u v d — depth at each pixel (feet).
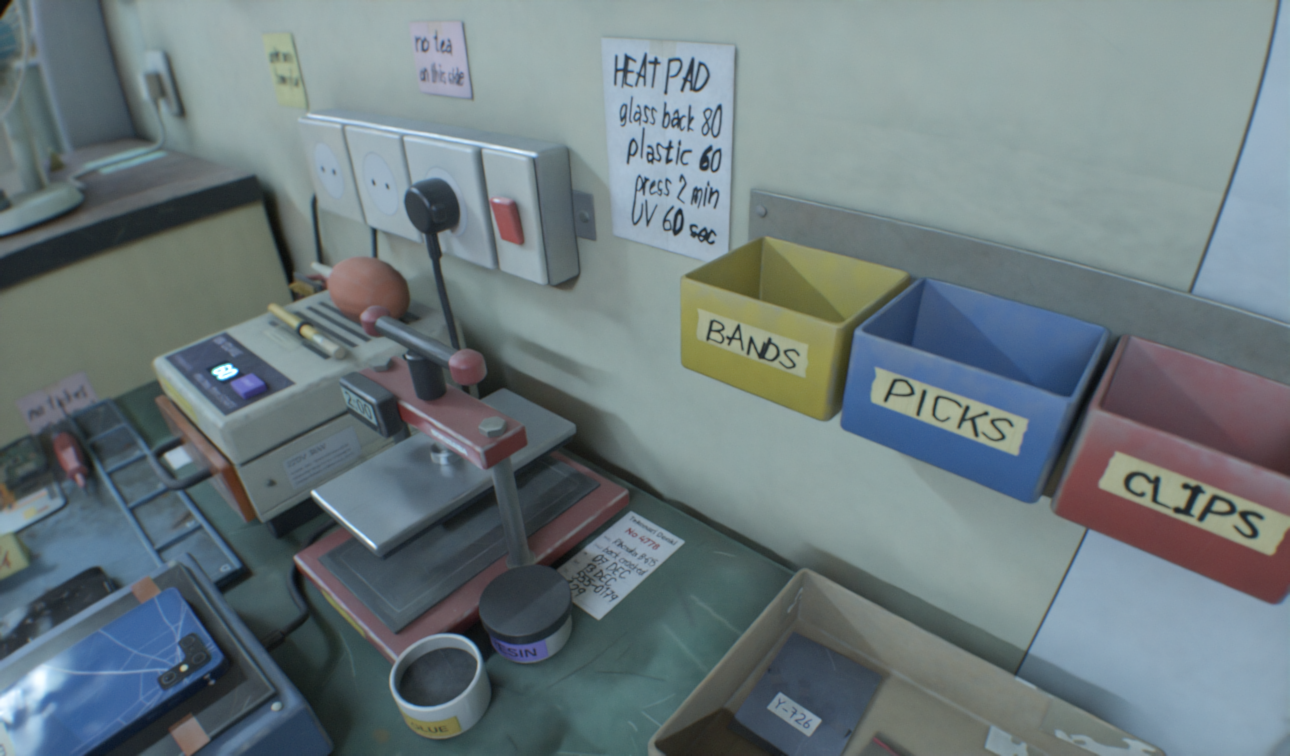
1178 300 0.803
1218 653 0.978
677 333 1.428
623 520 1.578
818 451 1.330
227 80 2.301
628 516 1.589
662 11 1.092
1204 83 0.687
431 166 1.507
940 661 1.140
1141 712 1.118
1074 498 0.769
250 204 2.370
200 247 2.285
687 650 1.285
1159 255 0.805
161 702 0.948
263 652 1.084
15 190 2.318
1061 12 0.748
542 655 1.248
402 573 1.358
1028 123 0.834
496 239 1.497
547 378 1.830
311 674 1.233
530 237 1.417
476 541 1.433
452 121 1.577
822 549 1.453
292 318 1.648
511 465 1.253
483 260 1.547
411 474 1.336
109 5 2.890
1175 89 0.710
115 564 1.439
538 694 1.208
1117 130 0.771
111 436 1.861
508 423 1.223
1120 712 1.148
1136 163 0.775
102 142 3.210
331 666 1.250
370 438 1.620
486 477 1.328
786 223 1.123
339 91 1.838
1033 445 0.774
